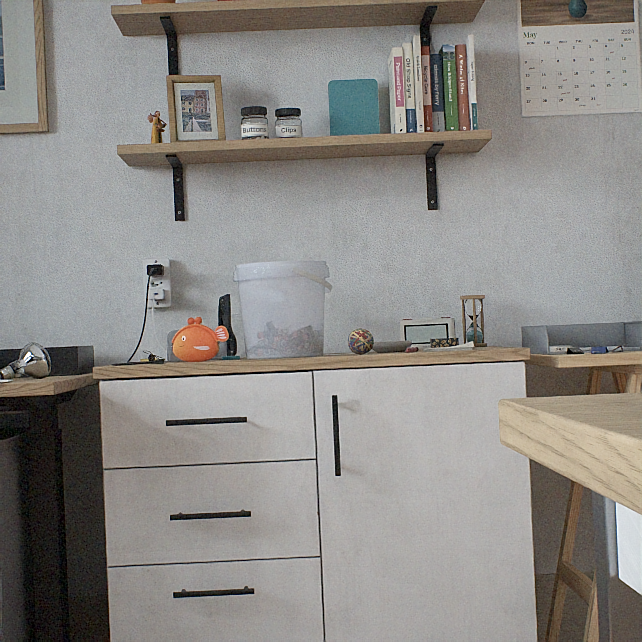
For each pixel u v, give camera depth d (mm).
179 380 2920
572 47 3505
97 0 3483
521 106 3500
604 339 3452
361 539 2925
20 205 3473
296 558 2922
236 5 3256
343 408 2927
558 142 3506
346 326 3488
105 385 2916
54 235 3474
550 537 3494
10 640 2875
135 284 3477
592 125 3508
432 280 3494
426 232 3495
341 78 3495
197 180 3484
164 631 2913
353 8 3294
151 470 2917
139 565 2924
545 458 701
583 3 3507
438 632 2927
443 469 2931
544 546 3493
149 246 3479
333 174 3492
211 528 2918
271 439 2923
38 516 3007
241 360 2937
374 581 2925
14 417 3466
